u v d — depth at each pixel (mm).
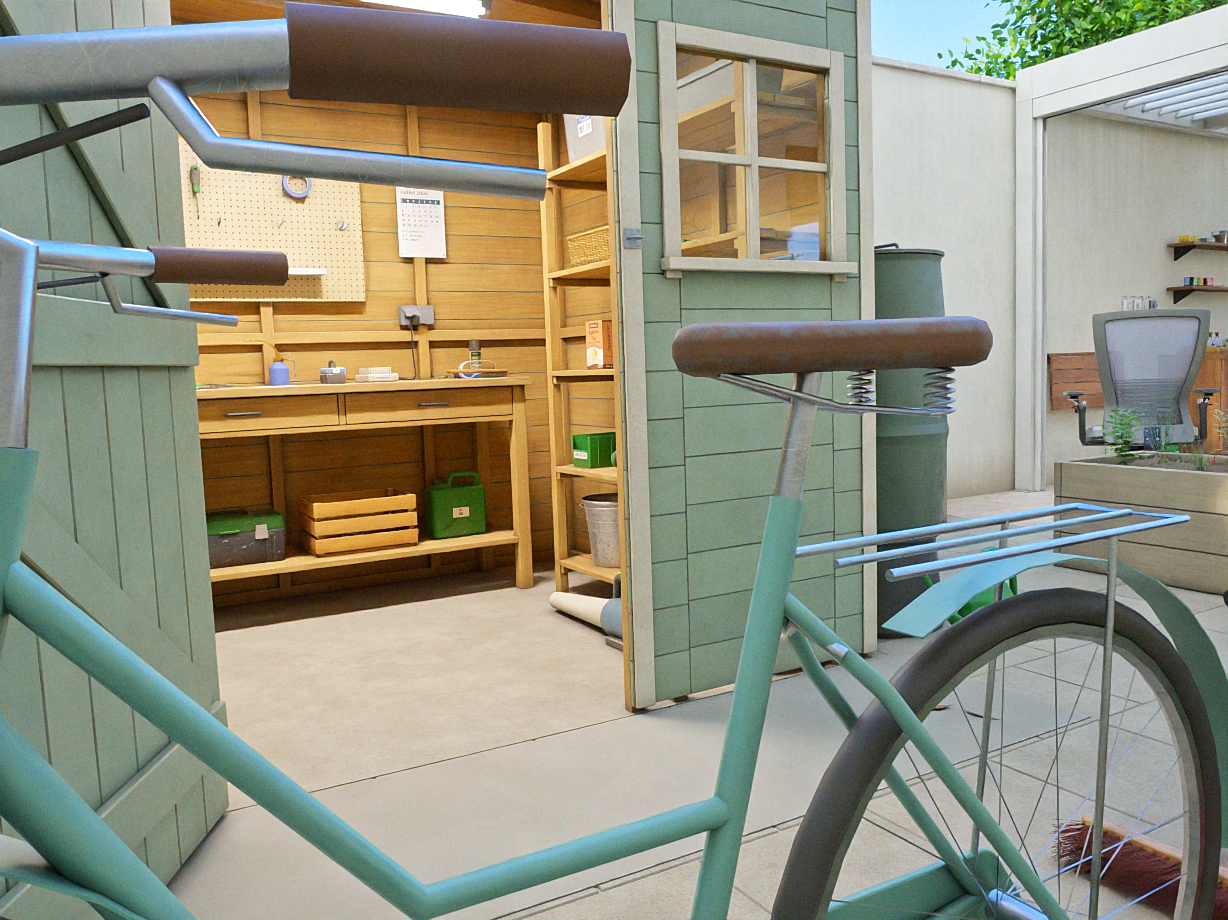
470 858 1798
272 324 3903
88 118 1484
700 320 2541
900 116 5680
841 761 817
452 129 4255
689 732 2382
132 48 296
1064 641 3025
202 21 3670
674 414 2521
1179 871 1568
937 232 5896
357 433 4141
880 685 770
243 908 1647
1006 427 6336
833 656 767
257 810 2025
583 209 4279
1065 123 6431
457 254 4307
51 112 1405
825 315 2753
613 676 2843
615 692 2702
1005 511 5560
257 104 3815
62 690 1391
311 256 3938
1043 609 916
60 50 297
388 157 294
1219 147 7367
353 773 2207
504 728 2458
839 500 2828
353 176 293
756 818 1918
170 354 1758
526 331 4464
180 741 552
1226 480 3450
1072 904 1577
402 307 4154
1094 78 5652
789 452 766
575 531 4595
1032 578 3887
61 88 302
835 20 2700
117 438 1589
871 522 2890
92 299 1522
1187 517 946
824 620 2834
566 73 322
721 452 2604
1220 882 1510
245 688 2840
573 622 3463
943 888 993
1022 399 6269
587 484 4452
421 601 3859
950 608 849
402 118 4141
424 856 1811
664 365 2495
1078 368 6525
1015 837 1807
